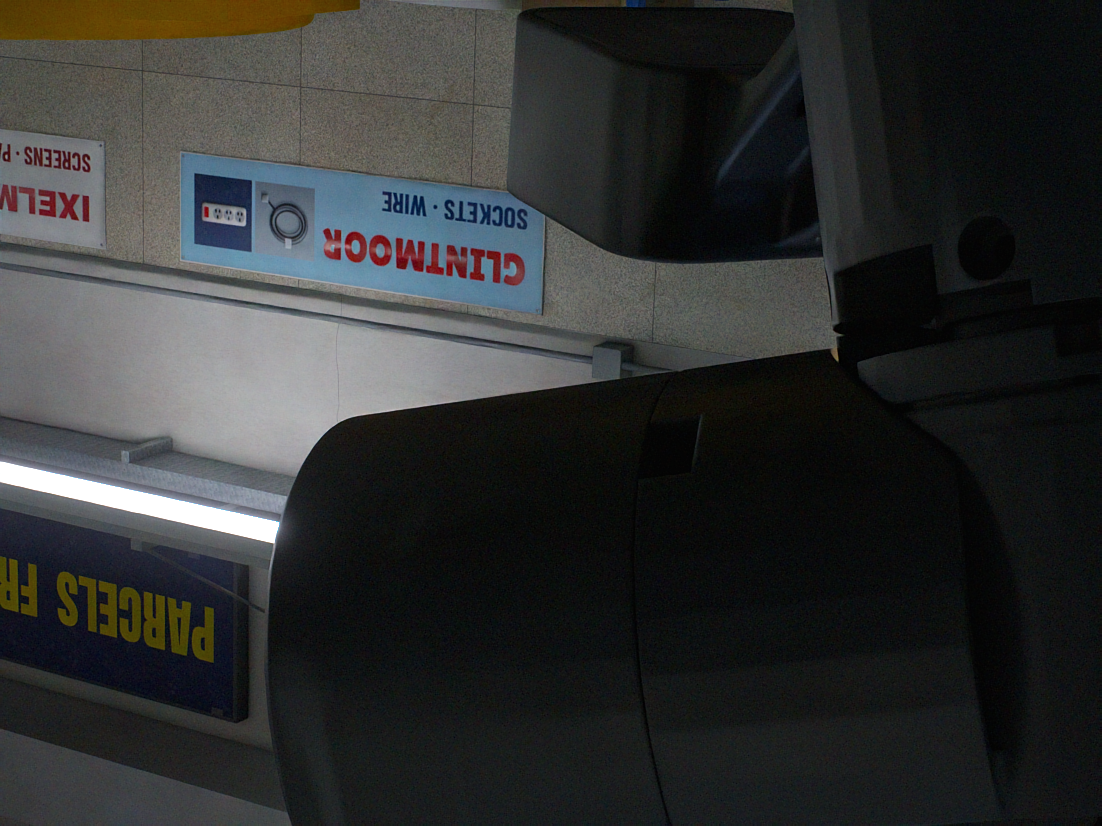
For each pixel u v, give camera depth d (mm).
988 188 210
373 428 248
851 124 222
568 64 292
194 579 7091
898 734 209
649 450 230
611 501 224
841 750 211
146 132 6931
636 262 6157
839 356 239
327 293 6700
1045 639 207
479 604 225
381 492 236
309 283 6726
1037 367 207
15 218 7260
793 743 212
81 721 7324
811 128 234
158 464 6948
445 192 6417
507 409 243
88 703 7479
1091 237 206
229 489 6768
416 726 226
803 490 216
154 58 6862
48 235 7202
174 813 6923
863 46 220
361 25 6462
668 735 216
